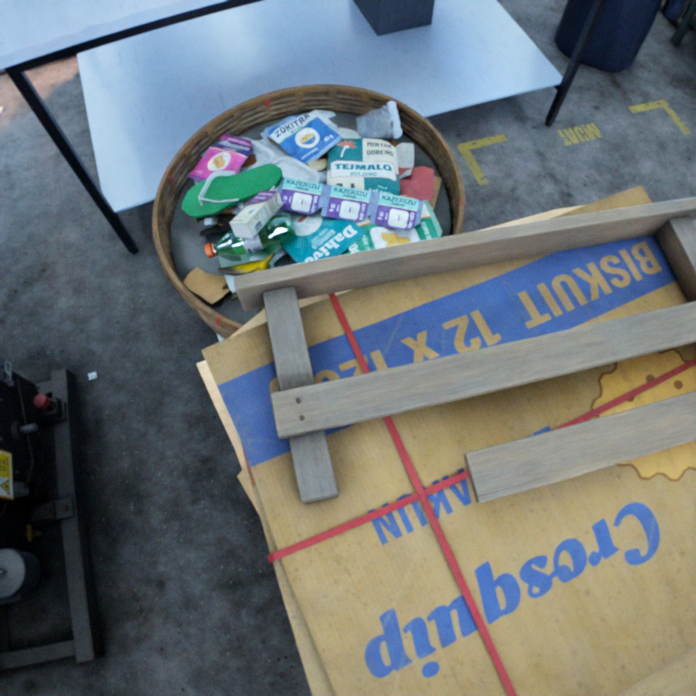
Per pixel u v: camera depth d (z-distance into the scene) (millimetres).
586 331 596
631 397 625
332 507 574
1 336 1768
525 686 504
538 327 660
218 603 1460
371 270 637
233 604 1461
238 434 602
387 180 1182
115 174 1766
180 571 1491
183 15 1170
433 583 545
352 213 1138
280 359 591
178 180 1255
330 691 511
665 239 694
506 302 672
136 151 1807
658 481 588
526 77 1988
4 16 983
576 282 687
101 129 1850
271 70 1972
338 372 632
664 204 665
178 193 1269
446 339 651
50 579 1466
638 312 672
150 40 2050
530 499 581
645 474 591
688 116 2253
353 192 1141
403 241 1134
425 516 572
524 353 584
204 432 1655
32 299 1826
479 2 2178
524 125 2184
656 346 591
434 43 2053
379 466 592
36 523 1448
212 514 1559
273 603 1465
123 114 1880
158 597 1460
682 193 2070
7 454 1259
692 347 654
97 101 1909
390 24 2029
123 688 1359
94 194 1561
